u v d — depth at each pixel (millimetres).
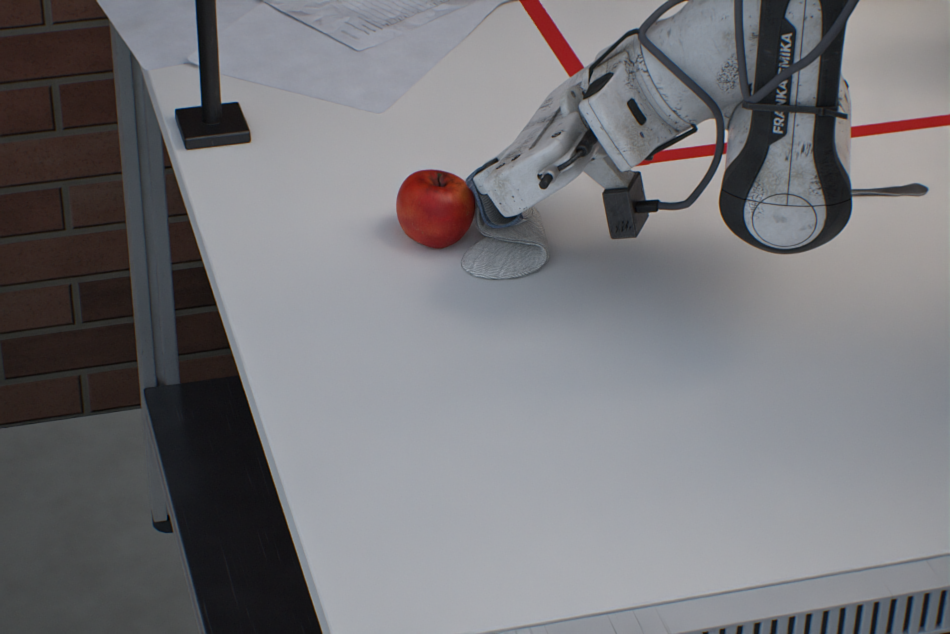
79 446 3144
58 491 3060
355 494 1638
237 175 2013
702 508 1628
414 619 1526
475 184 1874
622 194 1830
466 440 1693
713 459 1676
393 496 1636
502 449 1684
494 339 1803
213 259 1897
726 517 1620
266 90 2145
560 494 1640
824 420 1718
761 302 1852
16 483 3074
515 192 1769
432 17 2271
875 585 1565
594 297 1855
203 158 2037
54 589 2894
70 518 3013
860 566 1578
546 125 1826
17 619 2846
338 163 2032
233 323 1819
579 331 1814
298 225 1944
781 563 1578
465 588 1553
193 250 3099
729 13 1718
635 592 1551
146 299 2783
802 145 1681
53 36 2874
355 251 1910
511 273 1877
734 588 1558
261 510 2652
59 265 3058
